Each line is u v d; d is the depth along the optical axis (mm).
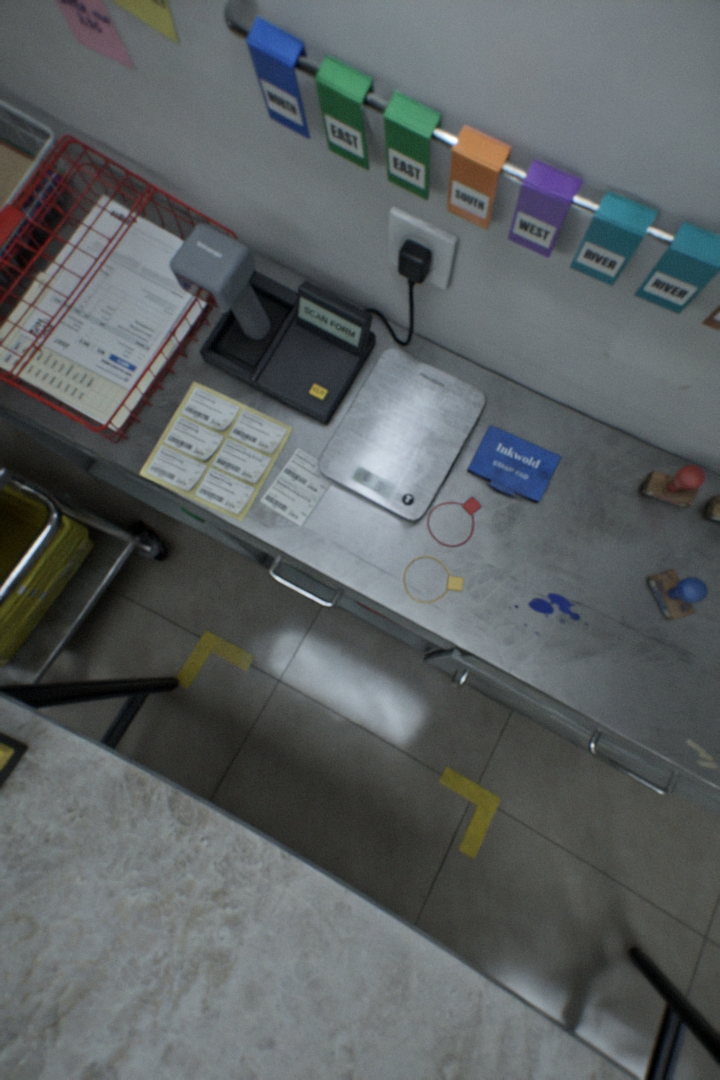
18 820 844
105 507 1786
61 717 1668
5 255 841
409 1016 797
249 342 888
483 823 1609
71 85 841
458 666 1127
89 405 872
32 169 872
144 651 1701
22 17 782
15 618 1332
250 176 798
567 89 508
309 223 817
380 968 807
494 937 1560
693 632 818
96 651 1702
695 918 1572
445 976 805
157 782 851
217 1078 787
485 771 1635
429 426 860
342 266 863
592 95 503
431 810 1616
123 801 847
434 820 1611
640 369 748
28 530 1437
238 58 650
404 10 521
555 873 1588
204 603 1728
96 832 840
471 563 837
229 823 840
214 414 879
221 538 1674
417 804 1619
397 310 889
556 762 1640
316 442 874
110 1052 793
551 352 799
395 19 531
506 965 1549
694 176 519
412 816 1613
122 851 835
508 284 726
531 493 842
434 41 529
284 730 1657
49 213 929
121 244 922
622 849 1600
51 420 880
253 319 839
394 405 866
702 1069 1515
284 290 889
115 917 820
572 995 1539
